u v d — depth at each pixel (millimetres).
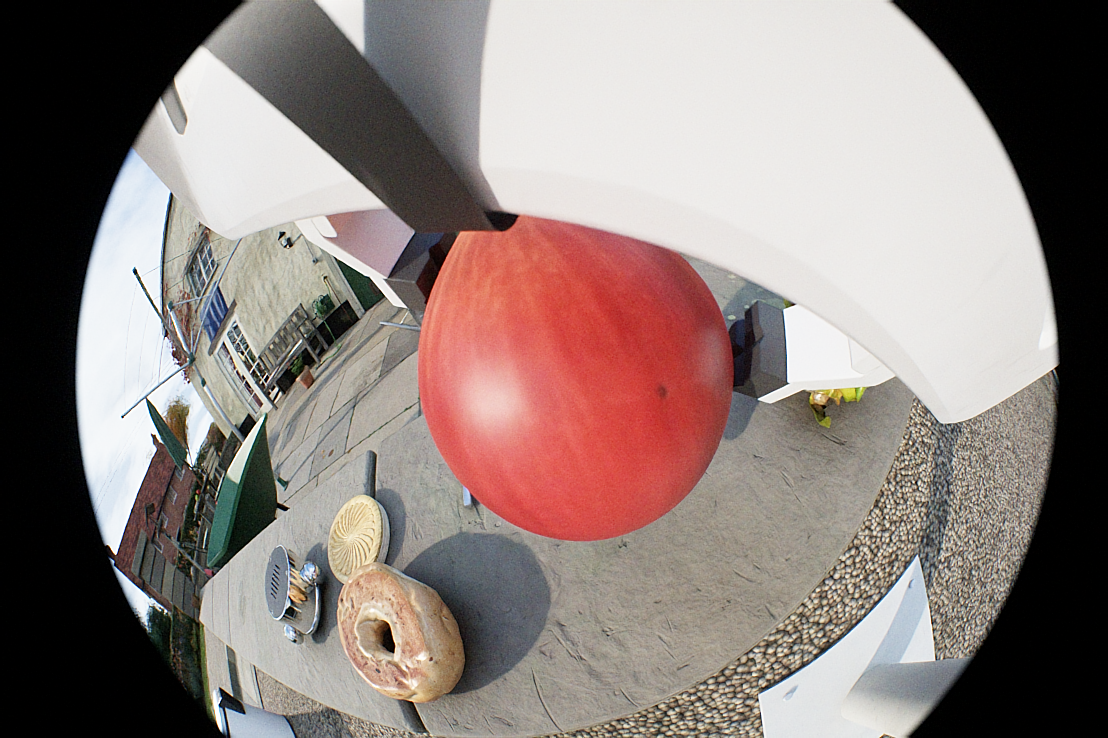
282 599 72
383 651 69
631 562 106
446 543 139
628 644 78
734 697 180
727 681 220
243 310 2409
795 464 104
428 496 167
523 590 110
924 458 232
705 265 251
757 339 58
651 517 51
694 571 93
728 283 219
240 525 280
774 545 84
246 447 596
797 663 167
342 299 3474
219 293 865
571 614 96
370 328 2928
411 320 2355
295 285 2920
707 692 218
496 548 130
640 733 180
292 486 1274
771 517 94
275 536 176
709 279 232
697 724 158
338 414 1670
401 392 1489
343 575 121
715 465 124
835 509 78
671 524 112
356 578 100
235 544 228
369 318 3396
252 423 3219
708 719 159
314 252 2878
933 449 214
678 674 60
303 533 170
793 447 110
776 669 185
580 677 71
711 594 82
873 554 223
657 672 64
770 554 83
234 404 2806
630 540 114
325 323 3223
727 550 93
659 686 58
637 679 64
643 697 56
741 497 107
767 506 98
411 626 78
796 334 52
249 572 129
